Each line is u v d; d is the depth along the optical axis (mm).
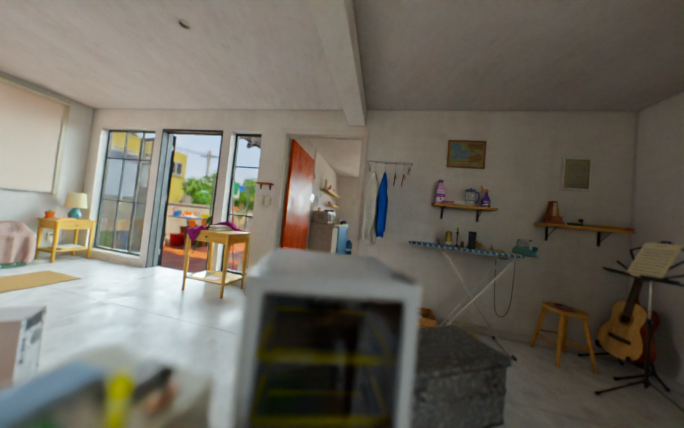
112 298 2206
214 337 1744
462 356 1224
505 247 2337
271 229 2887
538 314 2244
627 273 1611
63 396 425
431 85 2130
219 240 2536
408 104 2502
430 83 2102
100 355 544
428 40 1629
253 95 2685
